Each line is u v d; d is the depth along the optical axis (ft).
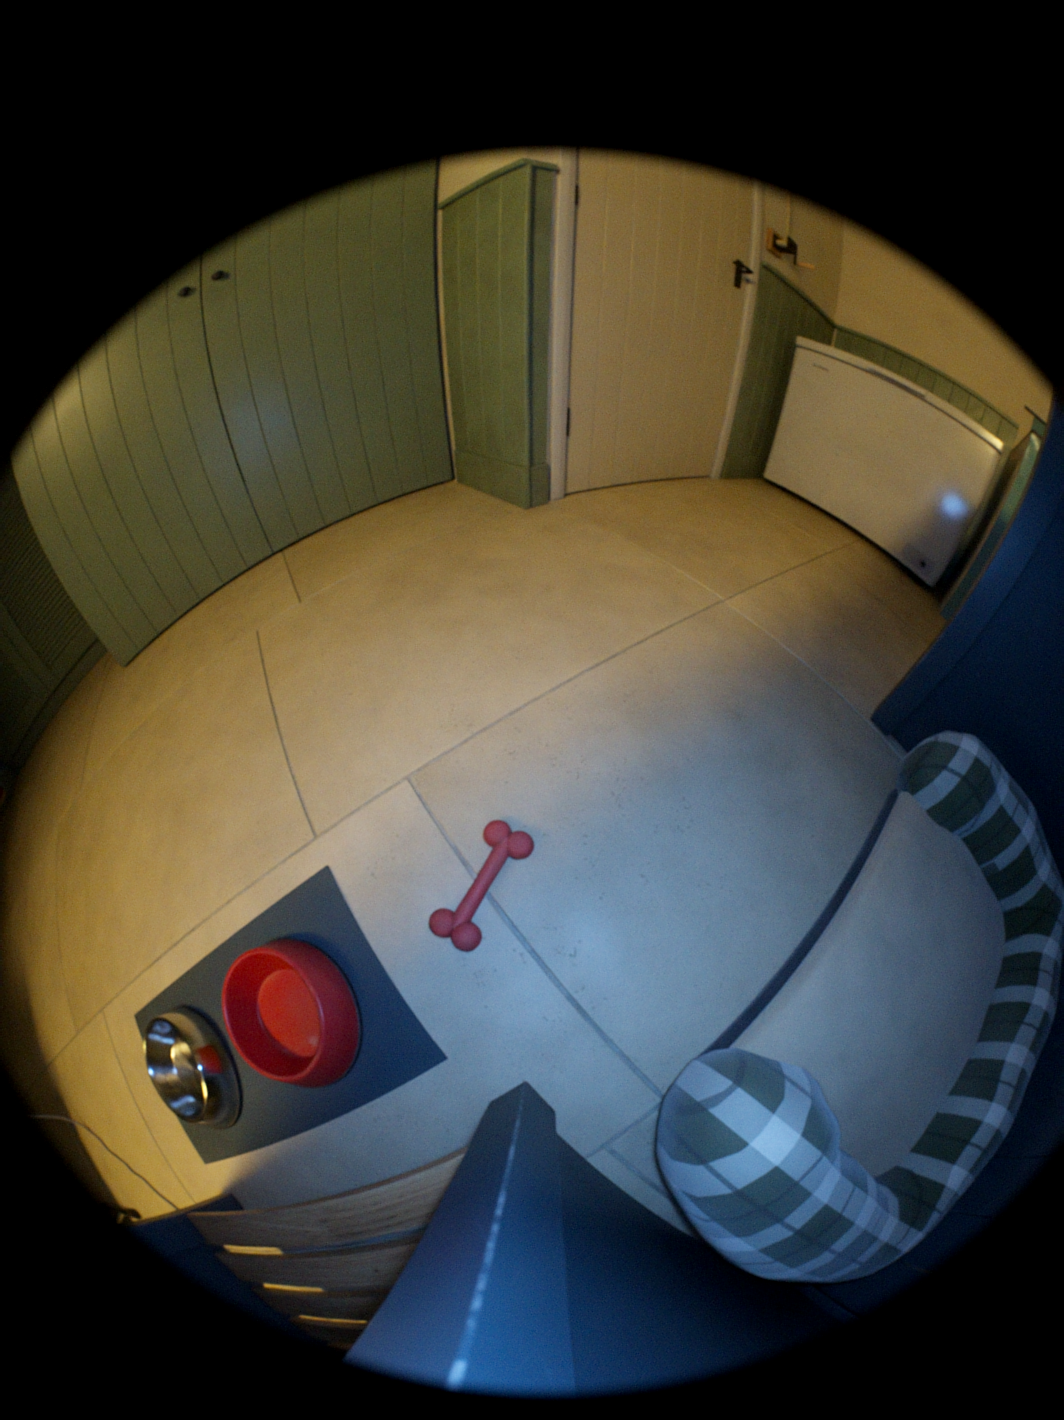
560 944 1.250
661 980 1.183
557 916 1.299
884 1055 0.695
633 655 1.940
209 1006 0.961
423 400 2.404
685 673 1.890
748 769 1.611
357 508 3.016
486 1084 0.986
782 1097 0.548
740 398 2.808
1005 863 0.865
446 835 1.450
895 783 1.591
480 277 1.024
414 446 2.817
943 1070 0.579
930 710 1.434
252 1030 0.900
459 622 2.058
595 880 1.367
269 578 2.529
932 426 1.402
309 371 1.457
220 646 2.080
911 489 2.327
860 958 0.915
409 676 1.846
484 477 2.994
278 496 2.321
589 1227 0.412
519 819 1.480
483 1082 0.990
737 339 1.958
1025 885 0.759
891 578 3.017
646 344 1.869
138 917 1.089
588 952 1.236
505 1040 1.073
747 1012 1.062
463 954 1.220
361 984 1.124
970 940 0.827
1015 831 0.820
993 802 0.914
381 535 2.739
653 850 1.425
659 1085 0.985
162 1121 0.519
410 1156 0.801
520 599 2.169
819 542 3.142
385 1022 1.062
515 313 1.279
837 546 3.190
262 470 1.993
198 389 0.839
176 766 1.556
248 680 1.874
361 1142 0.802
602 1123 0.915
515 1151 0.499
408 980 1.160
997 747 1.082
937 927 0.894
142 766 1.548
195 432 1.177
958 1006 0.698
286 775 1.549
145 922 1.087
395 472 2.948
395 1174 0.745
